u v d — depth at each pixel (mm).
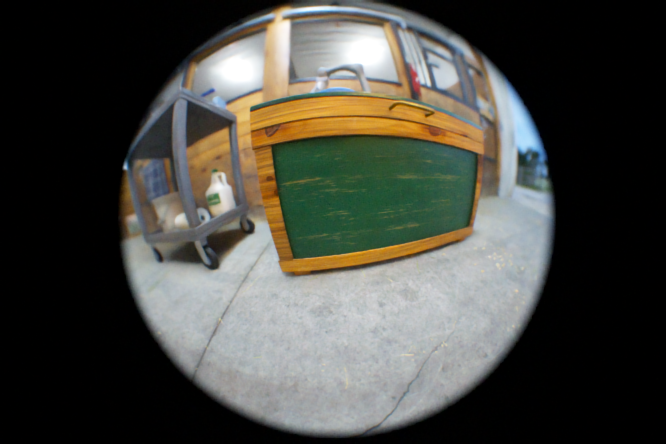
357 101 254
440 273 337
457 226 425
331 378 132
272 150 286
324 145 296
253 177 983
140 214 269
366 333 220
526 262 178
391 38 532
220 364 109
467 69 539
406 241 414
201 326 177
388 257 418
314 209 348
